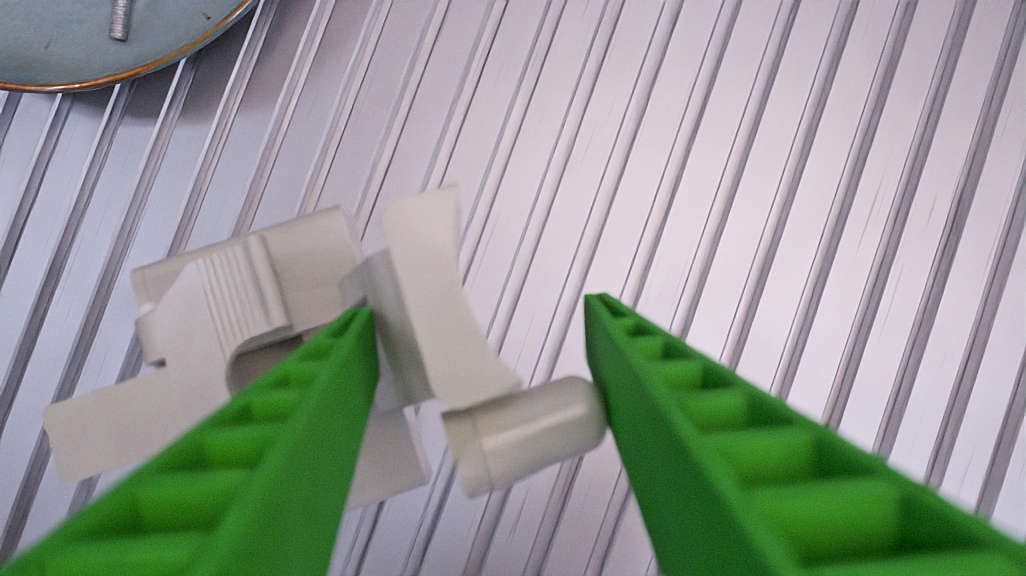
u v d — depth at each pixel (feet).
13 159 1.391
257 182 1.406
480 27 1.385
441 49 1.382
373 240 1.363
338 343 0.306
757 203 1.349
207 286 0.403
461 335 0.284
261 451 0.218
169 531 0.188
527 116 1.370
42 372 1.364
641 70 1.374
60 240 1.385
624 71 1.370
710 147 1.357
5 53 1.317
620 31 1.375
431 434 1.338
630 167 1.359
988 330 1.327
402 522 1.330
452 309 0.285
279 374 0.271
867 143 1.361
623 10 1.377
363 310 0.364
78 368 1.403
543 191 1.400
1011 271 1.329
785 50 1.365
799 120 1.356
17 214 1.395
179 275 0.405
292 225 0.440
